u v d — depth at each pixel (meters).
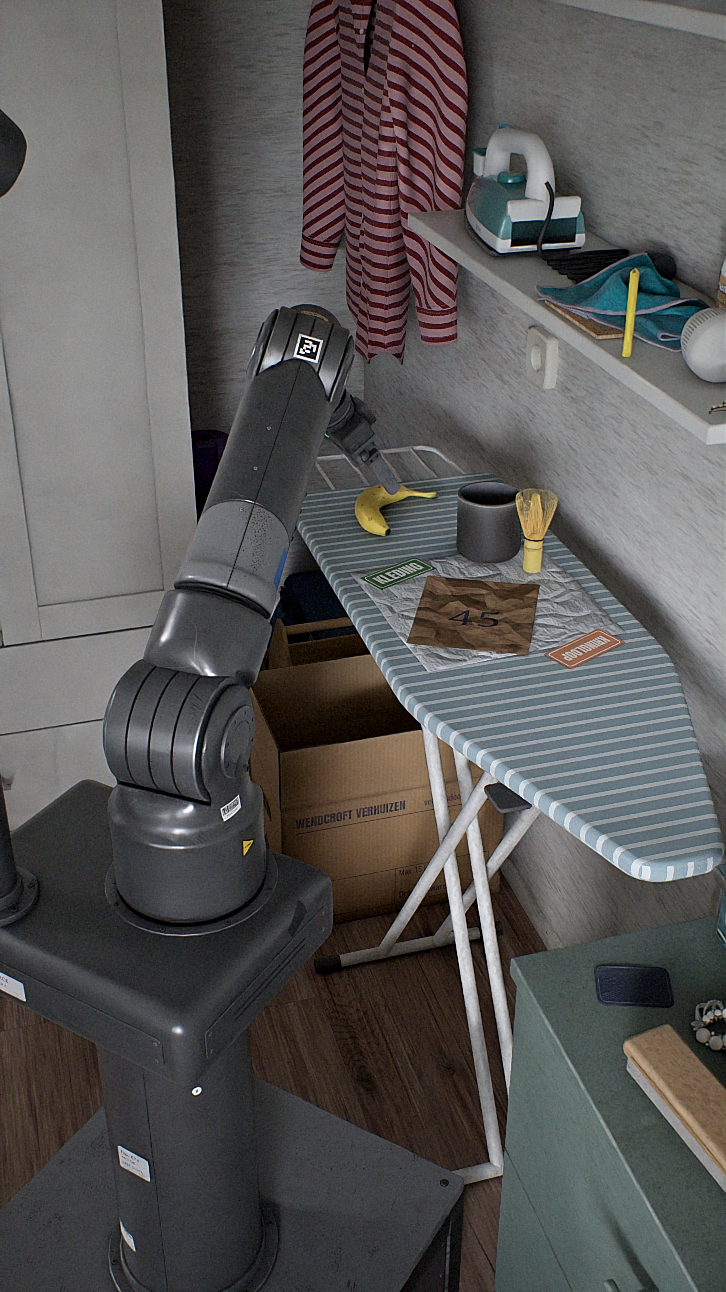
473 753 1.518
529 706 1.588
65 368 2.315
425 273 2.247
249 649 1.285
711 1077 1.138
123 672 2.621
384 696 2.624
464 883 2.571
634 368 1.401
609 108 1.806
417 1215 1.642
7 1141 2.107
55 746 2.658
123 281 2.272
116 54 2.103
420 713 1.587
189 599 1.278
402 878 2.520
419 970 2.427
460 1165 2.067
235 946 1.296
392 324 2.285
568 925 2.376
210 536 1.315
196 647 1.261
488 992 2.380
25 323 2.260
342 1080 2.210
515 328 2.224
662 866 1.341
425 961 2.447
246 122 2.790
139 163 2.182
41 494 2.411
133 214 2.218
